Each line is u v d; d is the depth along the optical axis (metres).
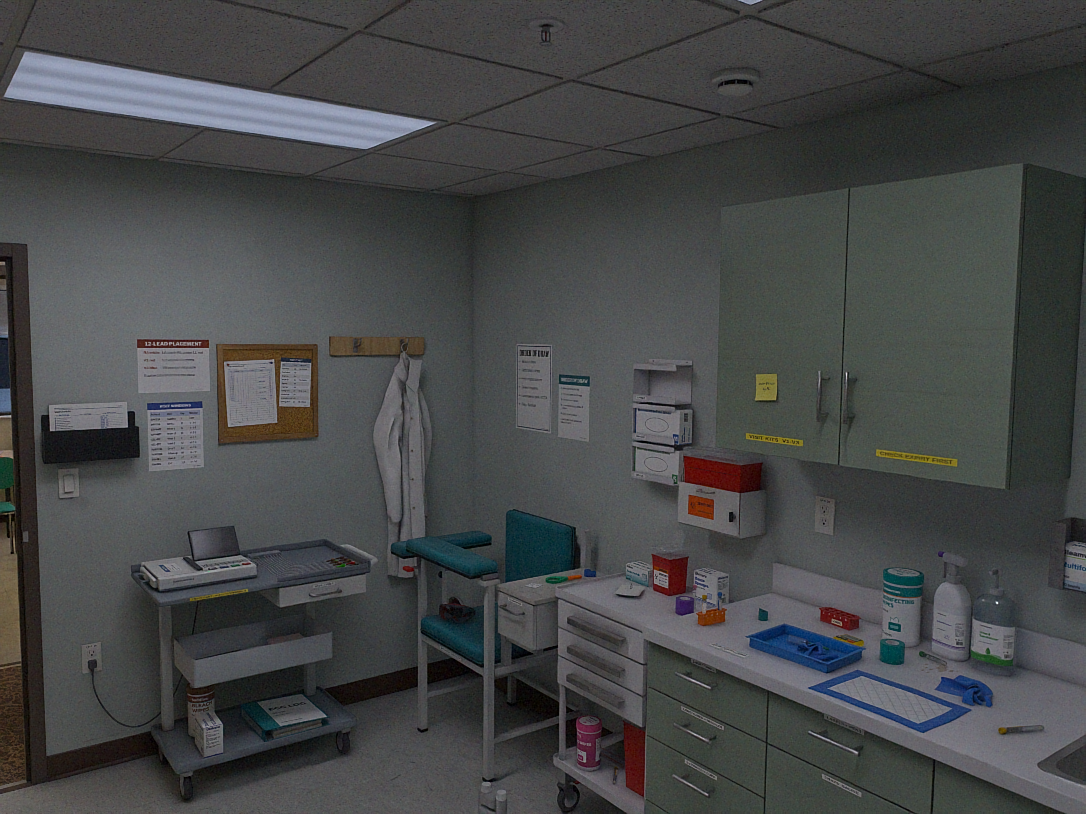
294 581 3.427
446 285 4.344
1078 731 1.927
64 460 3.335
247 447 3.815
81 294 3.391
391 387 4.138
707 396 3.184
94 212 3.397
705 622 2.602
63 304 3.357
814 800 2.155
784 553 2.934
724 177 3.078
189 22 1.930
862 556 2.696
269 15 1.881
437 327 4.331
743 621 2.645
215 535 3.582
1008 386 1.997
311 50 2.113
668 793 2.572
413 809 3.264
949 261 2.096
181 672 3.450
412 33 1.982
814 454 2.428
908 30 1.930
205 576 3.326
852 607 2.700
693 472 3.091
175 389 3.621
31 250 3.281
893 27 1.913
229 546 3.584
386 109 2.665
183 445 3.655
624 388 3.546
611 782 3.083
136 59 2.198
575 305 3.778
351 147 3.228
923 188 2.141
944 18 1.856
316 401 3.972
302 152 3.317
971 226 2.050
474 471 4.498
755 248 2.564
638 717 2.850
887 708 2.031
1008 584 2.342
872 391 2.275
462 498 4.489
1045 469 2.122
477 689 4.369
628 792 3.016
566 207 3.801
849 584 2.705
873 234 2.255
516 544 3.963
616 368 3.580
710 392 3.172
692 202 3.205
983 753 1.820
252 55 2.156
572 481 3.845
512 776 3.515
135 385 3.529
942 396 2.124
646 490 3.465
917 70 2.243
